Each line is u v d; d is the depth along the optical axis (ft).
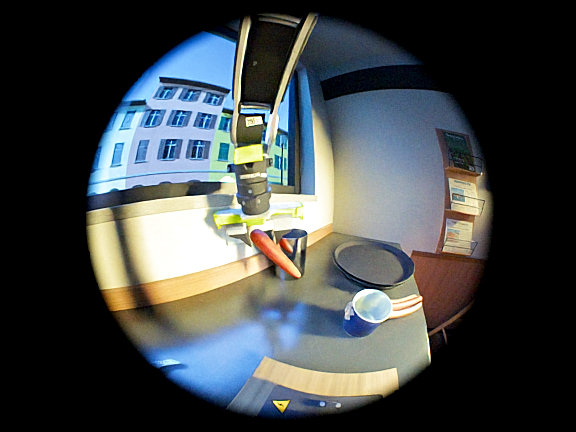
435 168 0.769
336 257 1.249
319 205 2.077
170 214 0.492
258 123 0.385
